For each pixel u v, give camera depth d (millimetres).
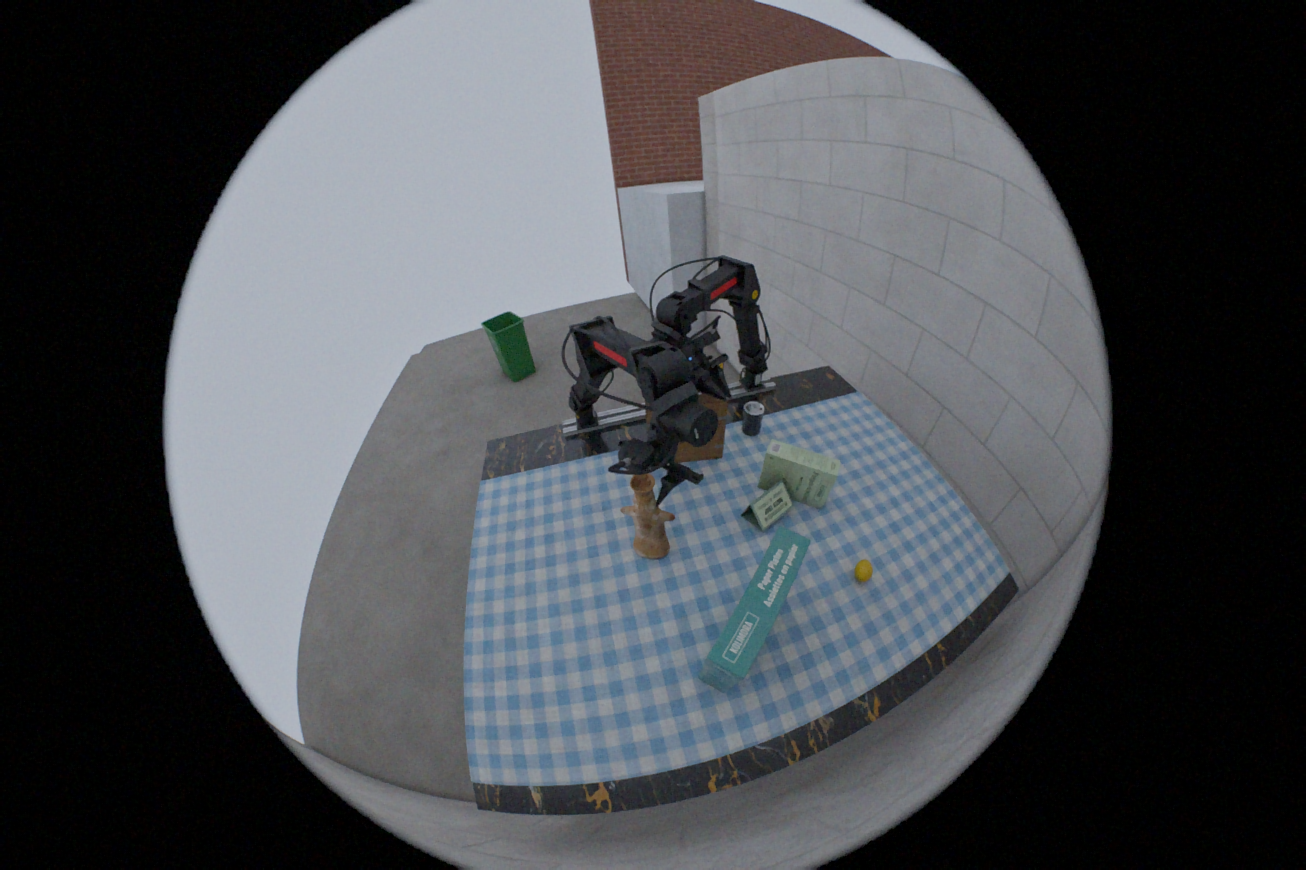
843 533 684
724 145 1699
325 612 1281
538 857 233
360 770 618
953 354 809
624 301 3919
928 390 950
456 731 925
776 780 509
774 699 460
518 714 477
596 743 437
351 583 1443
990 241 532
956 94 304
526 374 2833
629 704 489
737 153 1613
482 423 2421
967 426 804
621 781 381
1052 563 413
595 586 674
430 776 734
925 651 438
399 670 1105
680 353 505
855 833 105
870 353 1202
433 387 2953
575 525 796
